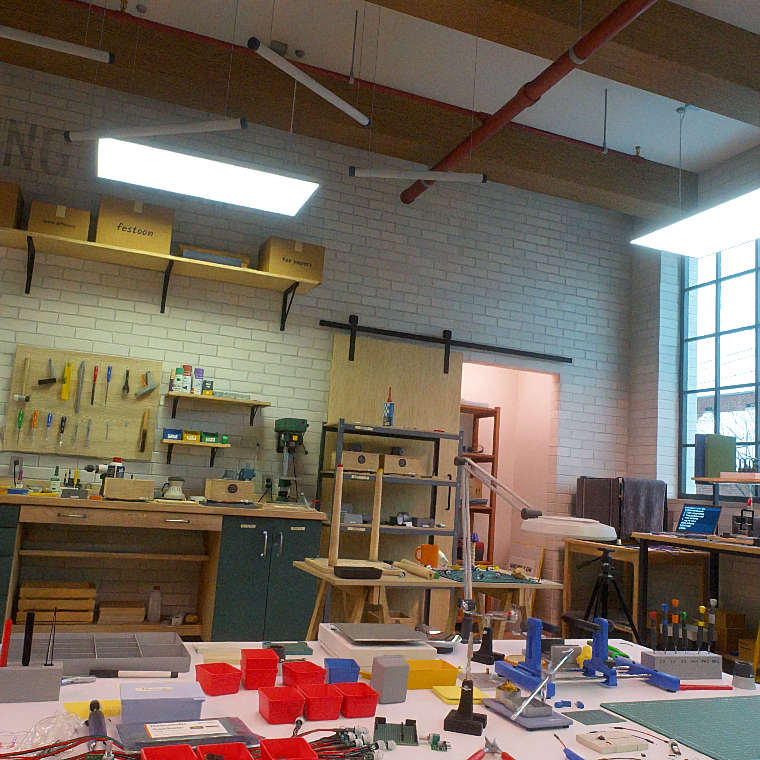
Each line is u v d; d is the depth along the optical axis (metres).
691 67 3.874
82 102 4.896
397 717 1.096
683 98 4.162
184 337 4.979
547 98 4.903
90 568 4.619
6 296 4.606
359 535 5.210
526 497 6.306
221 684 1.140
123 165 4.159
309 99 4.682
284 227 5.320
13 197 4.372
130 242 4.594
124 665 1.221
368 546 5.226
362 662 1.333
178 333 4.968
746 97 4.107
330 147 5.518
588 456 6.075
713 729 1.140
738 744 1.075
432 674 1.265
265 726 1.015
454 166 5.256
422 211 5.747
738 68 4.001
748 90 4.037
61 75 4.406
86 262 4.800
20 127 4.739
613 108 4.968
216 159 4.005
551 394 6.140
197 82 4.427
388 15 4.158
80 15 4.217
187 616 4.491
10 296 4.614
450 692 1.221
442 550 5.432
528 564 6.010
